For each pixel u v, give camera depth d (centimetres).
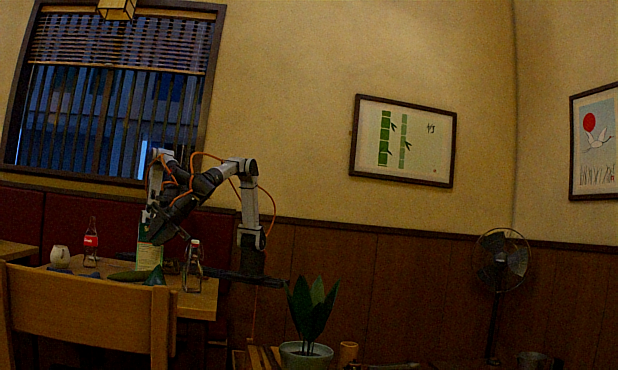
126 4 192.7
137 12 220.4
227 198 224.4
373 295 237.4
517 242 246.5
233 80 226.8
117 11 207.7
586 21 191.3
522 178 250.3
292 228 230.2
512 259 225.8
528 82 248.4
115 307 77.9
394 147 241.1
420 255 243.4
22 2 202.7
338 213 235.1
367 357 235.7
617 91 169.8
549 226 219.9
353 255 236.0
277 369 137.5
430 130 245.8
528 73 248.4
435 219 245.9
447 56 251.7
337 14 239.2
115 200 210.2
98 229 205.9
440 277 245.5
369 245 237.8
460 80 252.7
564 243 203.9
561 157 214.6
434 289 244.6
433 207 245.9
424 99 247.3
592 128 188.6
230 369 221.1
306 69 234.6
